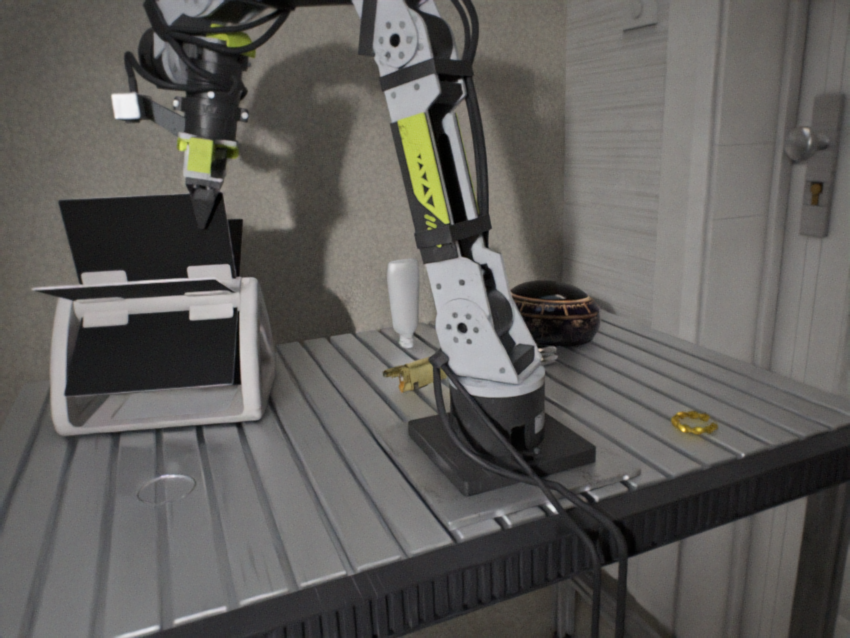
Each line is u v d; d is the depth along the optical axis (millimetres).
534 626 1467
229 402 810
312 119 1169
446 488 588
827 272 1041
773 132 1055
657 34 1100
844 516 764
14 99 987
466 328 620
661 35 1092
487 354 599
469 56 610
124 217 735
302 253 1220
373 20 566
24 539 548
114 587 484
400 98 580
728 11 963
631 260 1243
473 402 590
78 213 727
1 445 724
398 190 1265
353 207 1238
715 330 1109
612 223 1279
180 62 704
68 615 457
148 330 753
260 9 688
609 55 1218
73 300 734
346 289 1271
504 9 1263
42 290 655
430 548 519
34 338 1075
